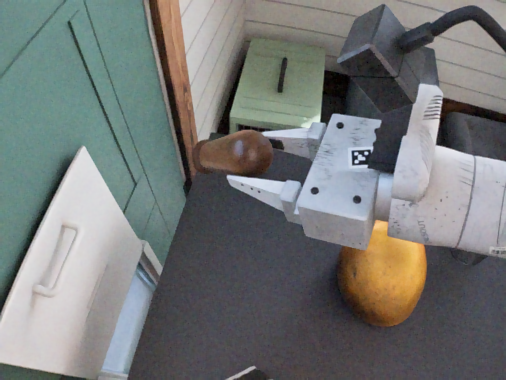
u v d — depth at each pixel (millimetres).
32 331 456
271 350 500
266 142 318
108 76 582
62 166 510
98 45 530
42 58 411
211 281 548
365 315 467
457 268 562
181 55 835
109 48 562
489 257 571
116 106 635
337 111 1736
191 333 509
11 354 411
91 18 490
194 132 1092
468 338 504
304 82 1409
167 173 998
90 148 579
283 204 291
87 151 572
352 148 286
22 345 434
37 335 469
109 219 651
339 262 499
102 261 651
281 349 500
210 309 527
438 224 241
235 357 494
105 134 619
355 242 281
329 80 1709
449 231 241
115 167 684
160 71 788
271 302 534
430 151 211
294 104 1350
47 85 435
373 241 467
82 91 518
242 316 523
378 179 266
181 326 513
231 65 1479
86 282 601
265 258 568
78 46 476
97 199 592
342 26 1459
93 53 514
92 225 591
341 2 1366
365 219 250
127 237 750
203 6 961
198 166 359
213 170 351
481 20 154
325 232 288
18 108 391
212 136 682
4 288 419
